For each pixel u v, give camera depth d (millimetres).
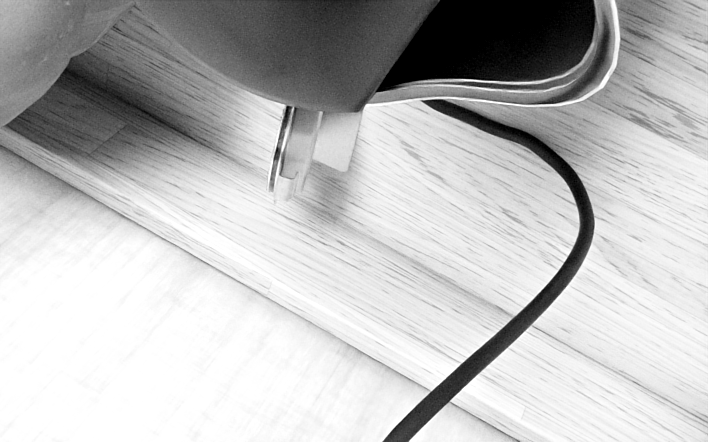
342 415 445
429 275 508
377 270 498
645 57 387
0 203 476
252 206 505
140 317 451
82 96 529
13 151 501
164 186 496
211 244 476
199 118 521
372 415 450
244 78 206
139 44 507
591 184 435
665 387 489
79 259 465
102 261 469
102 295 453
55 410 400
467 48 215
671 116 397
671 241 434
